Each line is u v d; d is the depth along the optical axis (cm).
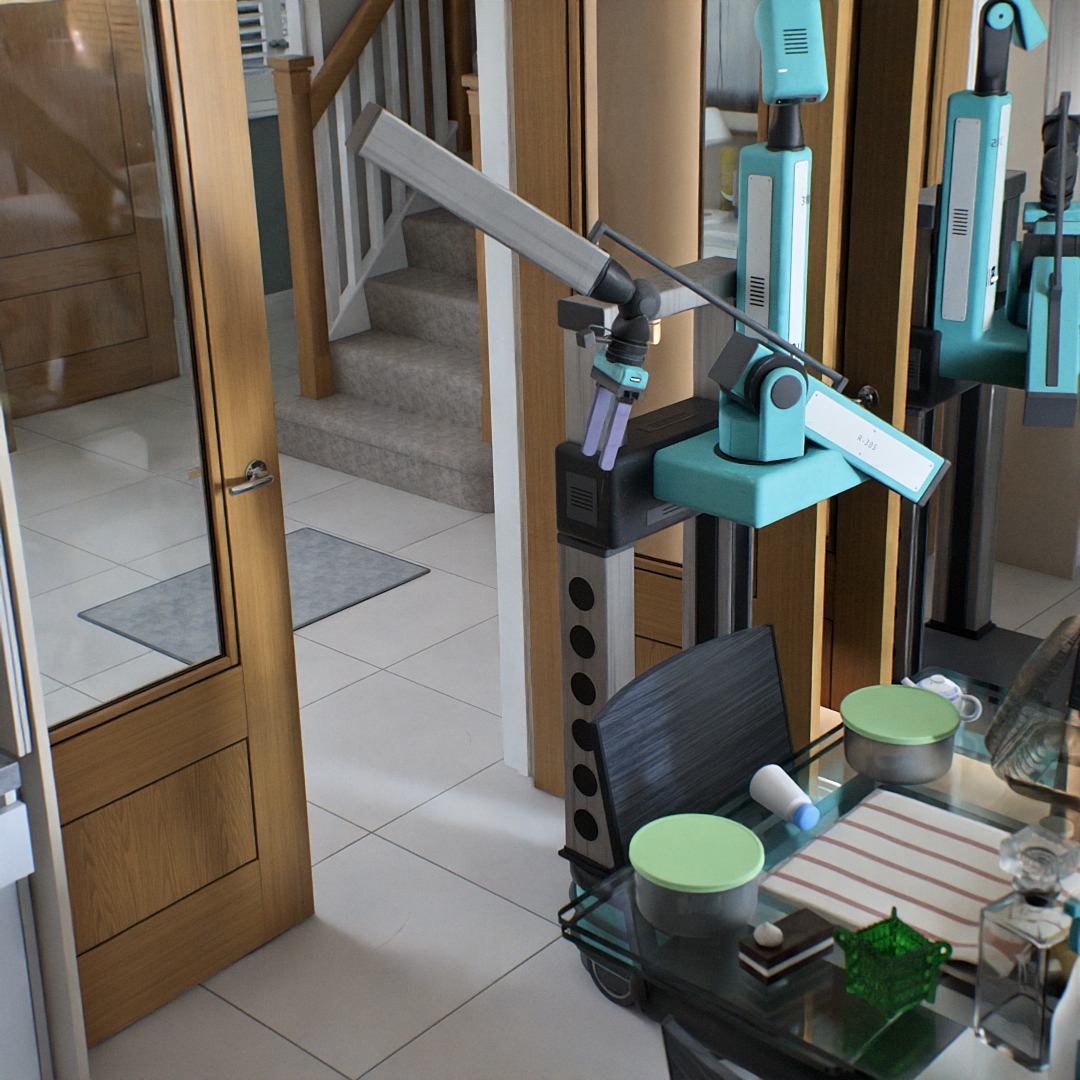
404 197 672.2
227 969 359.6
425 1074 327.8
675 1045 196.0
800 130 305.0
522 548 405.9
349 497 613.3
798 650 363.0
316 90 625.8
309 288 640.0
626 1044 333.9
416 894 381.9
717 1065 190.6
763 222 310.4
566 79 353.8
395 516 594.7
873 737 268.2
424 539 574.4
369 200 662.1
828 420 305.2
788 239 309.3
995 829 257.8
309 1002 348.6
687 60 364.9
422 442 605.8
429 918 373.5
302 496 615.5
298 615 519.0
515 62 359.7
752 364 296.7
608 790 264.2
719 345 327.4
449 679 478.1
